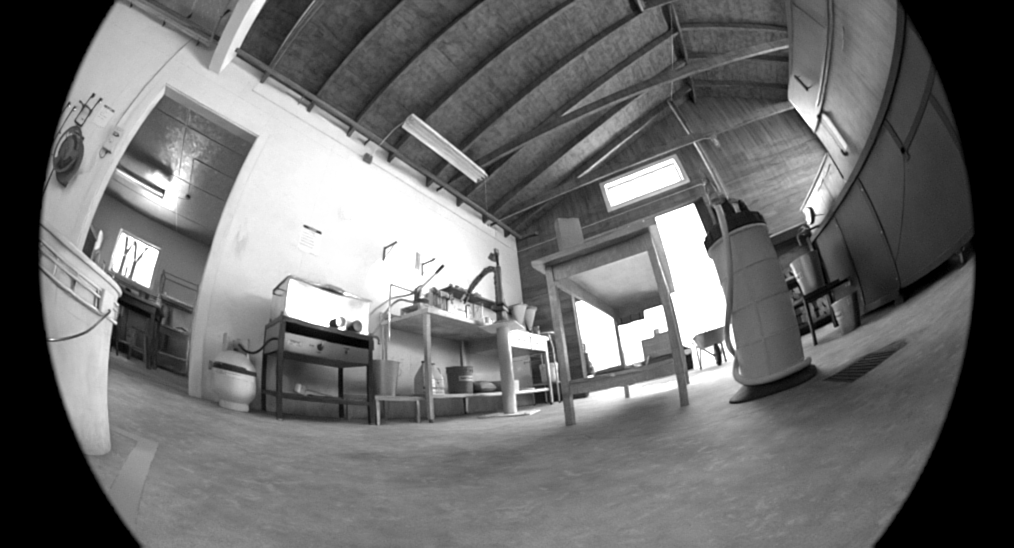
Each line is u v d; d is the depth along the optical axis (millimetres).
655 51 3445
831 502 66
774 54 2546
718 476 266
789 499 120
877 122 407
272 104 2039
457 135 3590
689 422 686
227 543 82
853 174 739
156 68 784
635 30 3099
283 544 135
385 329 2536
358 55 2344
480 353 3377
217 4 996
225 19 1195
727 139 3804
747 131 3606
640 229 1348
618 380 1231
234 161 2498
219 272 1435
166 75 914
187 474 161
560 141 4267
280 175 2063
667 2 2559
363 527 237
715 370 2696
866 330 571
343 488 375
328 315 1663
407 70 2592
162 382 946
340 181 2654
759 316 716
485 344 3250
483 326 2688
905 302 408
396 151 3240
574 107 3709
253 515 165
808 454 175
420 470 579
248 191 1763
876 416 112
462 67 2918
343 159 2744
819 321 2337
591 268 1491
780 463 203
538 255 5185
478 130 3596
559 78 3434
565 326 4499
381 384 1891
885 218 546
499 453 783
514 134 3895
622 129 4491
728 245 809
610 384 1245
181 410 520
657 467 401
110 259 1659
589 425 1145
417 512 317
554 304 1530
